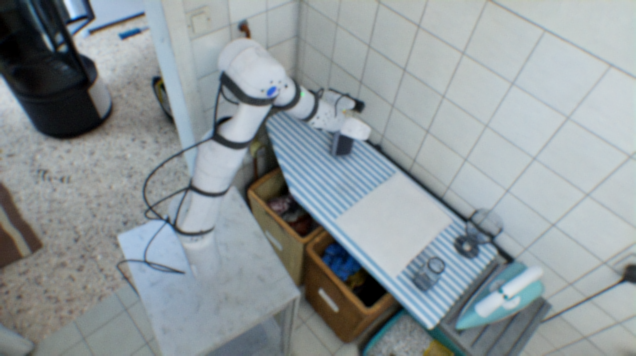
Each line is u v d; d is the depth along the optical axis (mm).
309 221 1880
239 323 1085
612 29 763
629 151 848
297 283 1951
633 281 949
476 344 1046
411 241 1207
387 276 1133
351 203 1275
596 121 868
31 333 1747
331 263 1667
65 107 2250
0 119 2470
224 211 1296
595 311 1132
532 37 879
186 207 914
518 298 1050
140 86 2768
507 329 1073
